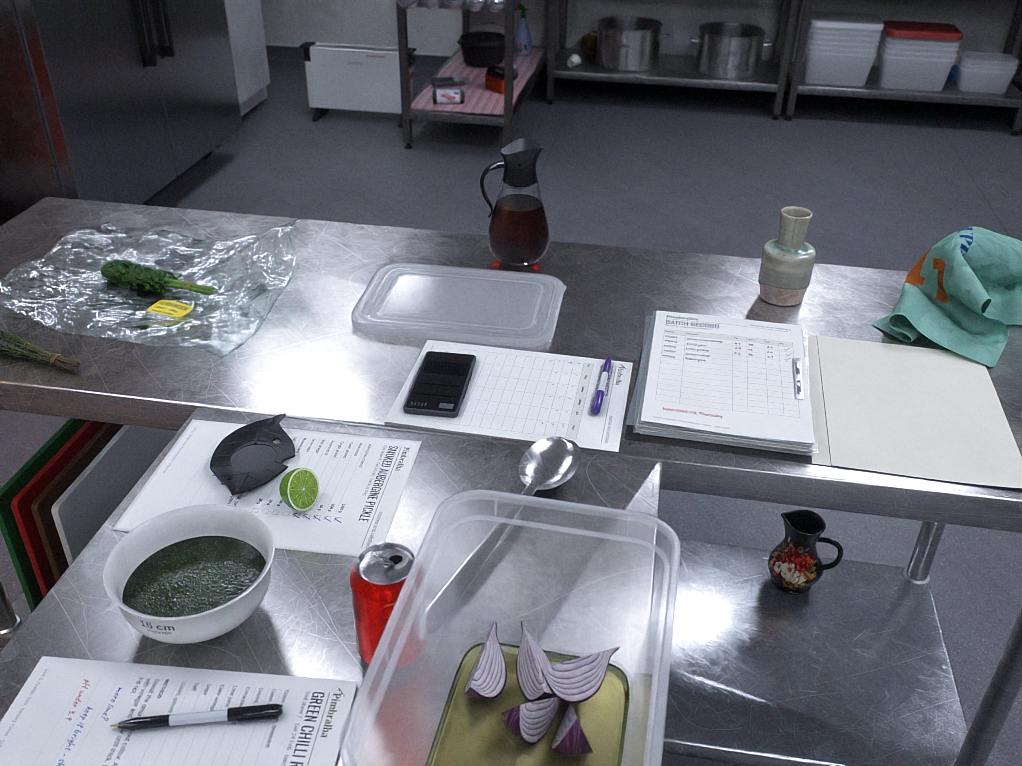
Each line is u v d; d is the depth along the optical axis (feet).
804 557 5.734
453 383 4.143
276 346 4.465
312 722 2.713
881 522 7.937
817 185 14.335
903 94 16.363
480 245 5.434
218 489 3.585
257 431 3.837
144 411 4.122
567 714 2.692
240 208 13.263
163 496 3.546
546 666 2.816
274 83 18.396
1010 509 3.630
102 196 11.335
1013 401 4.171
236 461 3.696
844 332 4.659
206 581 3.017
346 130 16.127
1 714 2.731
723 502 8.122
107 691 2.791
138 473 5.694
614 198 13.781
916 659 5.464
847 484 3.697
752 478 3.759
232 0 15.377
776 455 3.811
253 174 14.355
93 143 11.047
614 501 3.563
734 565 6.084
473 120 14.951
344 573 3.226
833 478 3.701
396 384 4.209
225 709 2.745
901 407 4.103
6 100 10.384
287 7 19.189
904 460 3.793
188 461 3.725
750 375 4.184
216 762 2.600
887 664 5.430
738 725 5.069
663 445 3.862
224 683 2.822
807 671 5.379
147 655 2.919
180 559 3.098
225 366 4.312
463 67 17.241
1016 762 6.033
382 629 2.761
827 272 5.212
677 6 17.916
